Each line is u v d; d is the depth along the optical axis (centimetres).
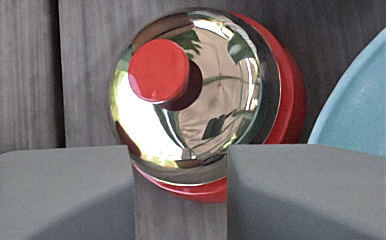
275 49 22.0
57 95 27.0
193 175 20.7
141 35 21.6
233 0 24.5
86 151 7.9
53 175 6.3
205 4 24.9
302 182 5.8
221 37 20.5
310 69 22.7
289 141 21.7
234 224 7.2
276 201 5.5
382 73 20.0
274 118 20.9
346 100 19.8
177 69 19.5
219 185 21.7
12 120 27.0
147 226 23.7
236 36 20.6
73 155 7.6
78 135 25.7
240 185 6.2
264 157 7.2
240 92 20.0
